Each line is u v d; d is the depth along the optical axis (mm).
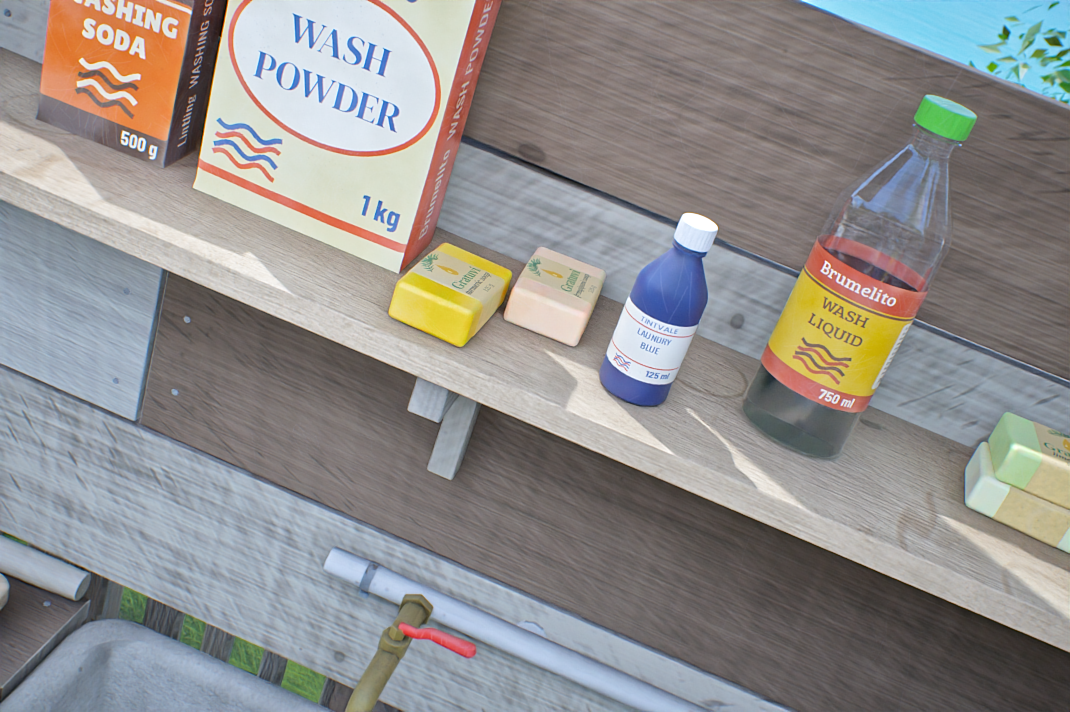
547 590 1077
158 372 1085
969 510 832
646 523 1023
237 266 798
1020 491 817
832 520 763
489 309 827
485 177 932
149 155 885
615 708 1113
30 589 1184
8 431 1157
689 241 762
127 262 1045
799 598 1016
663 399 816
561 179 925
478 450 1035
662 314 773
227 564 1158
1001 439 835
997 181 839
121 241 806
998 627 981
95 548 1192
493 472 1040
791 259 899
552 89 890
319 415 1060
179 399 1091
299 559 1133
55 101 881
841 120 849
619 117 887
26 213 1050
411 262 887
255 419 1079
